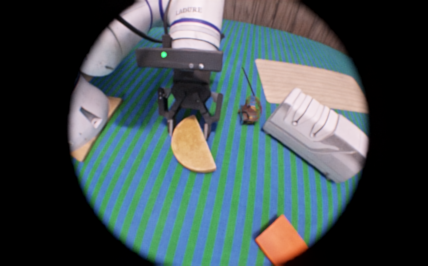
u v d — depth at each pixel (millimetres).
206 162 252
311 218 232
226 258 193
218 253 197
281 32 721
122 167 260
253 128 337
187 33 203
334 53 672
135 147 286
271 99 395
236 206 241
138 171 260
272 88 423
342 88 473
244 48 558
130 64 448
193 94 256
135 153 279
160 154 283
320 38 872
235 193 253
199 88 261
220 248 202
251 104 381
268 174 277
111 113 318
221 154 294
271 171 281
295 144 281
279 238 194
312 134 248
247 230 219
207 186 256
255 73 463
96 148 275
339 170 237
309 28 840
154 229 208
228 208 238
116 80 399
